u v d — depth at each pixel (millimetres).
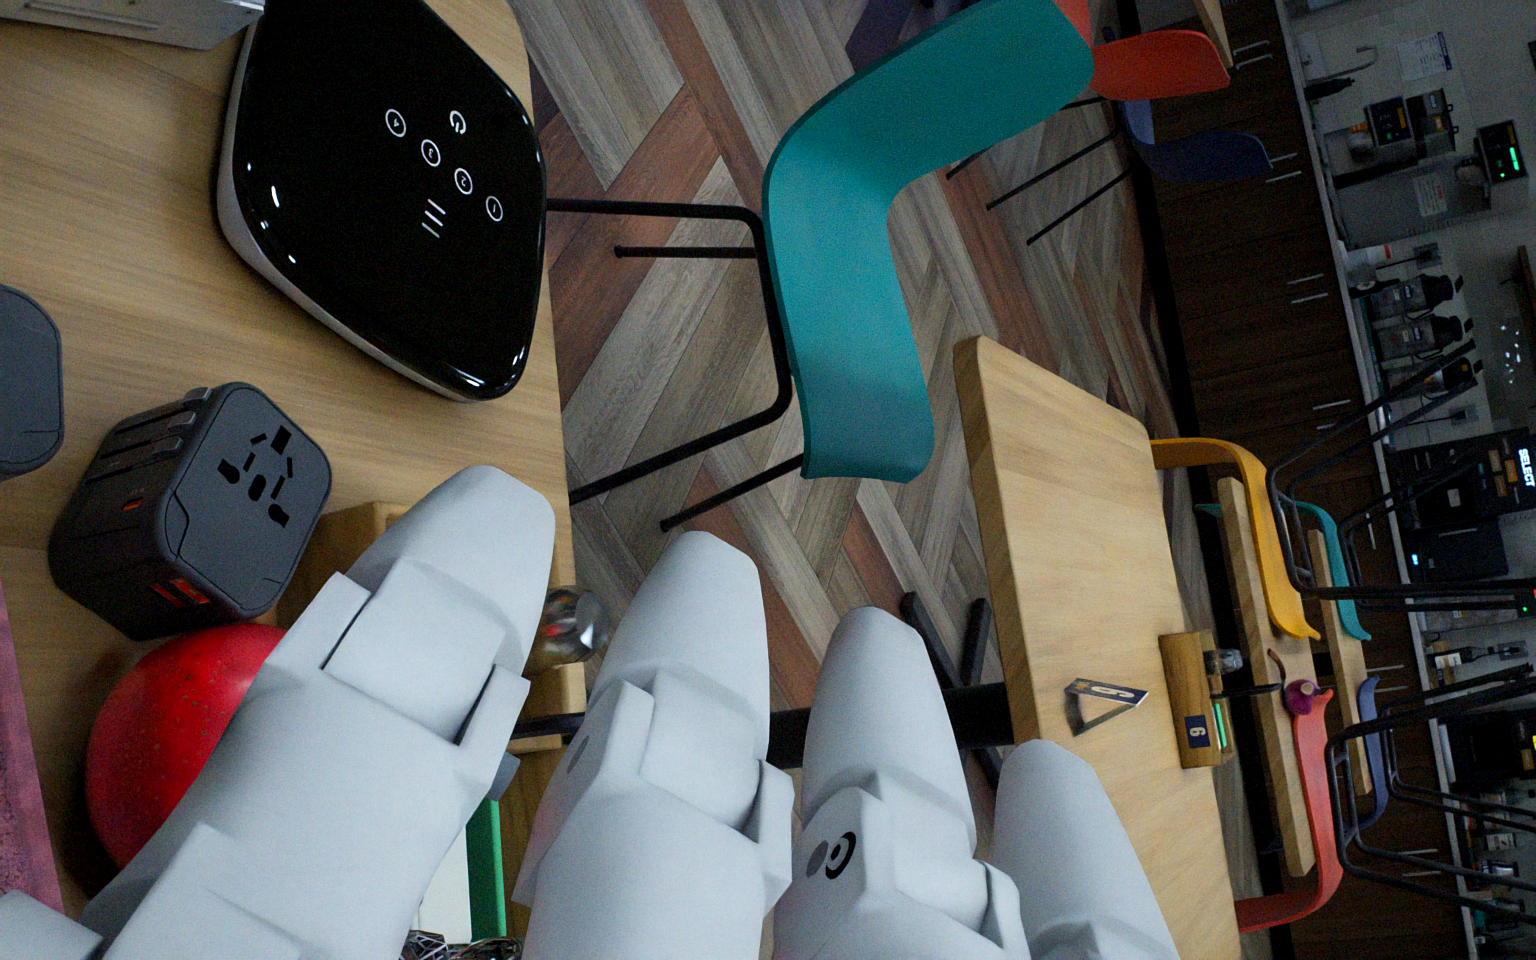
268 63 495
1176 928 1526
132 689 379
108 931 57
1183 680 1714
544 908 77
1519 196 6151
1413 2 6716
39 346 353
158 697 372
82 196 443
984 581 3529
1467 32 6575
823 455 1648
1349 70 6740
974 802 3147
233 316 491
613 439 2095
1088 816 120
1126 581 1642
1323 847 2608
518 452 624
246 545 407
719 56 2721
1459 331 6146
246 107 484
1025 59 1712
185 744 366
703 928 75
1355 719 3781
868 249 1925
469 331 565
